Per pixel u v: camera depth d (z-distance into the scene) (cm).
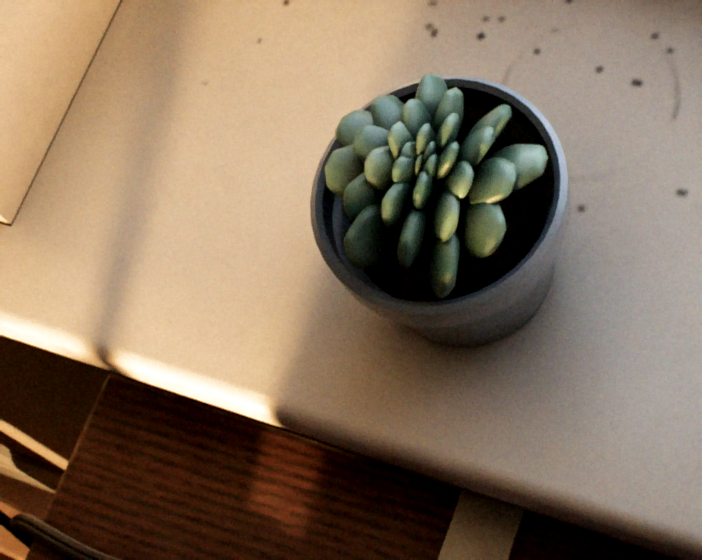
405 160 38.5
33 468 137.1
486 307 39.1
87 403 87.2
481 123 39.3
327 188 41.9
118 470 52.7
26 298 49.9
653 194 44.9
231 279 47.9
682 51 46.8
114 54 53.5
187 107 51.5
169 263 48.9
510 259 40.8
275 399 45.6
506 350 44.1
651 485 41.1
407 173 38.5
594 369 43.0
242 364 46.4
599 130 46.4
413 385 44.5
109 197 50.7
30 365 81.7
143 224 49.8
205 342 47.2
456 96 39.3
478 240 38.2
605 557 46.5
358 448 45.3
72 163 51.8
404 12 50.6
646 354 42.8
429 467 43.7
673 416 41.8
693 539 40.2
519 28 49.0
